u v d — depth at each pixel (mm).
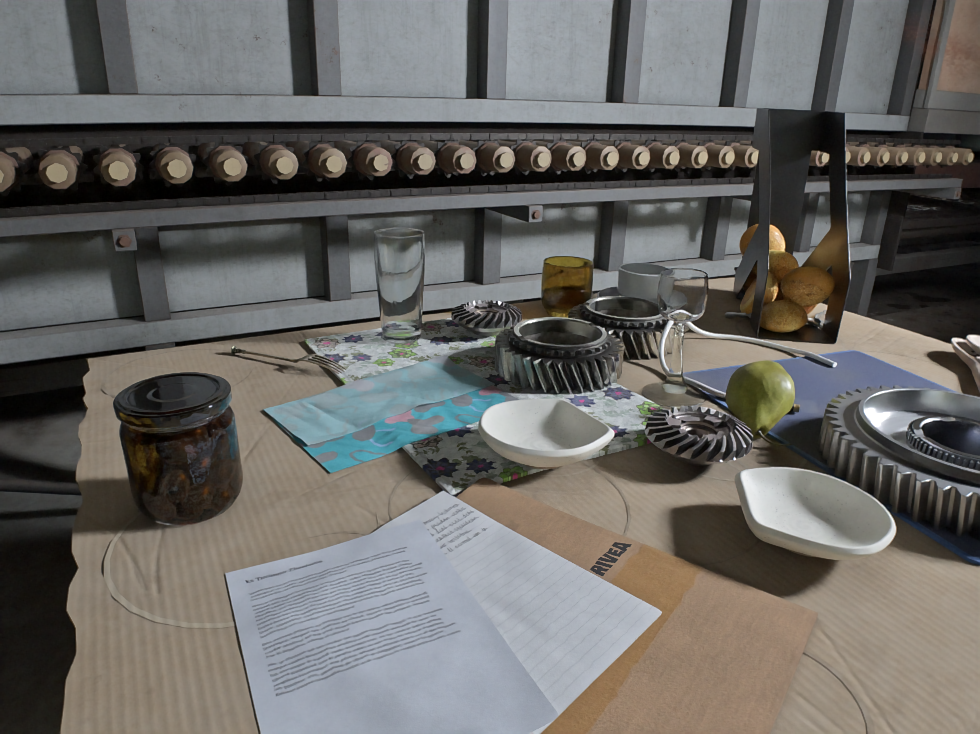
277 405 741
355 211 1506
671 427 632
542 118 1939
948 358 936
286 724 364
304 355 883
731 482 613
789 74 2385
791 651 417
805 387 816
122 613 438
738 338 977
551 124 2030
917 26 2521
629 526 547
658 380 834
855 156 2126
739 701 381
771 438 696
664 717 370
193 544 509
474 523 537
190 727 360
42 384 1874
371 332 961
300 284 1853
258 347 907
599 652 414
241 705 375
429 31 1774
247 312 1750
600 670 401
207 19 1536
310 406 735
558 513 553
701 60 2194
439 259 2017
